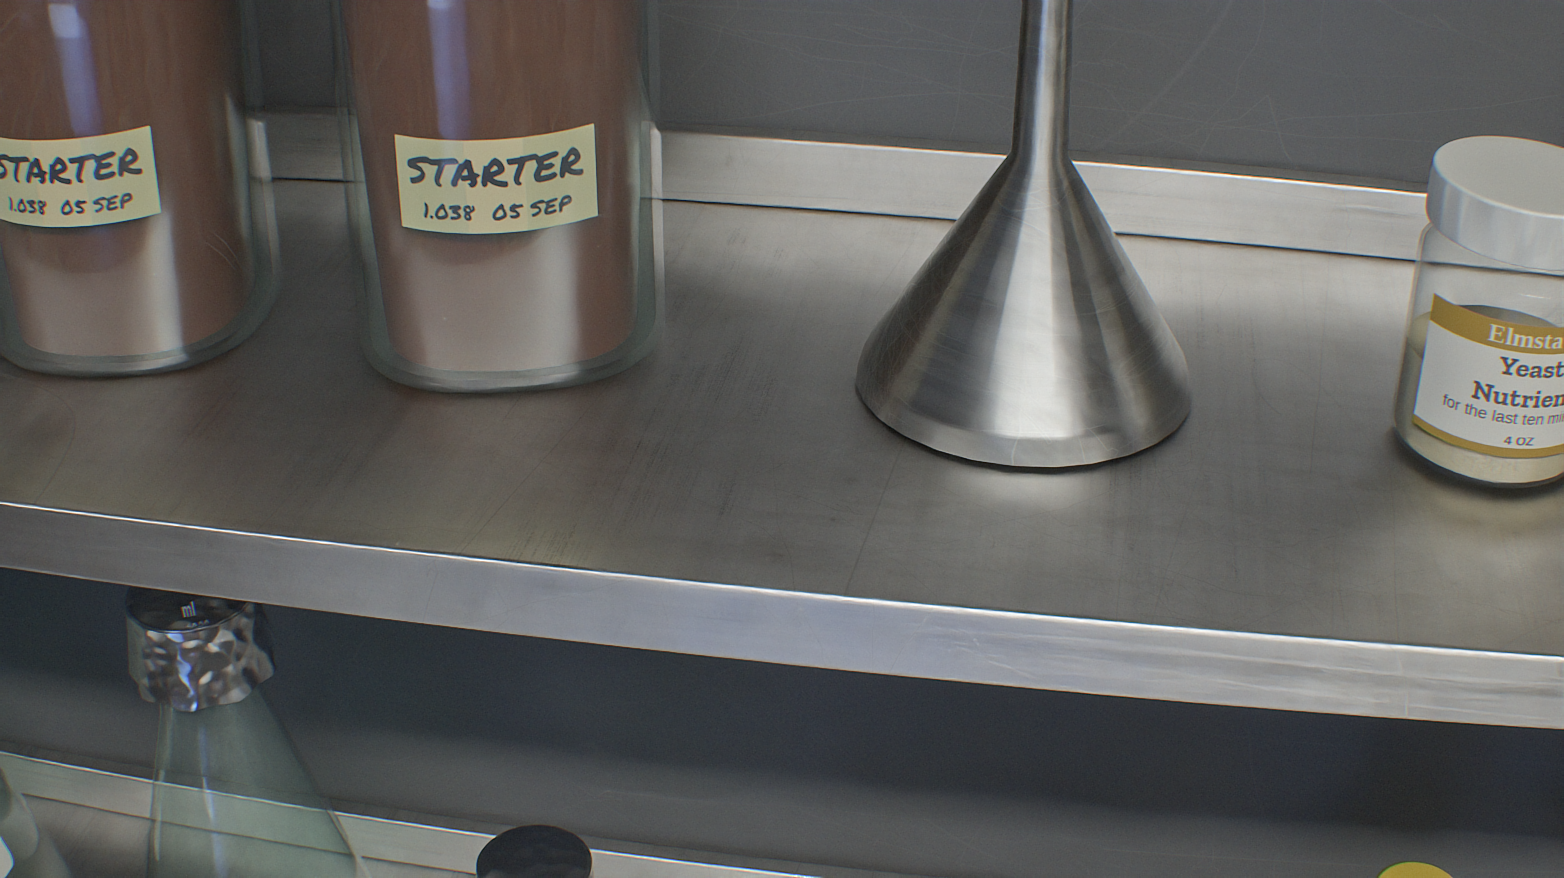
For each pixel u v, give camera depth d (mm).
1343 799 737
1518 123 592
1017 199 495
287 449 501
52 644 812
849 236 620
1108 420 495
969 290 499
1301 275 599
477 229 499
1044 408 492
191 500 479
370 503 479
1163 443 507
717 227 626
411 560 461
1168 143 618
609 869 801
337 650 782
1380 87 595
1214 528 471
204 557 472
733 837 796
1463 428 480
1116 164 612
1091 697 731
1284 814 745
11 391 529
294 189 656
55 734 841
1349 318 573
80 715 831
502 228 499
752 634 455
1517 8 573
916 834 779
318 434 508
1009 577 452
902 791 769
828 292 584
